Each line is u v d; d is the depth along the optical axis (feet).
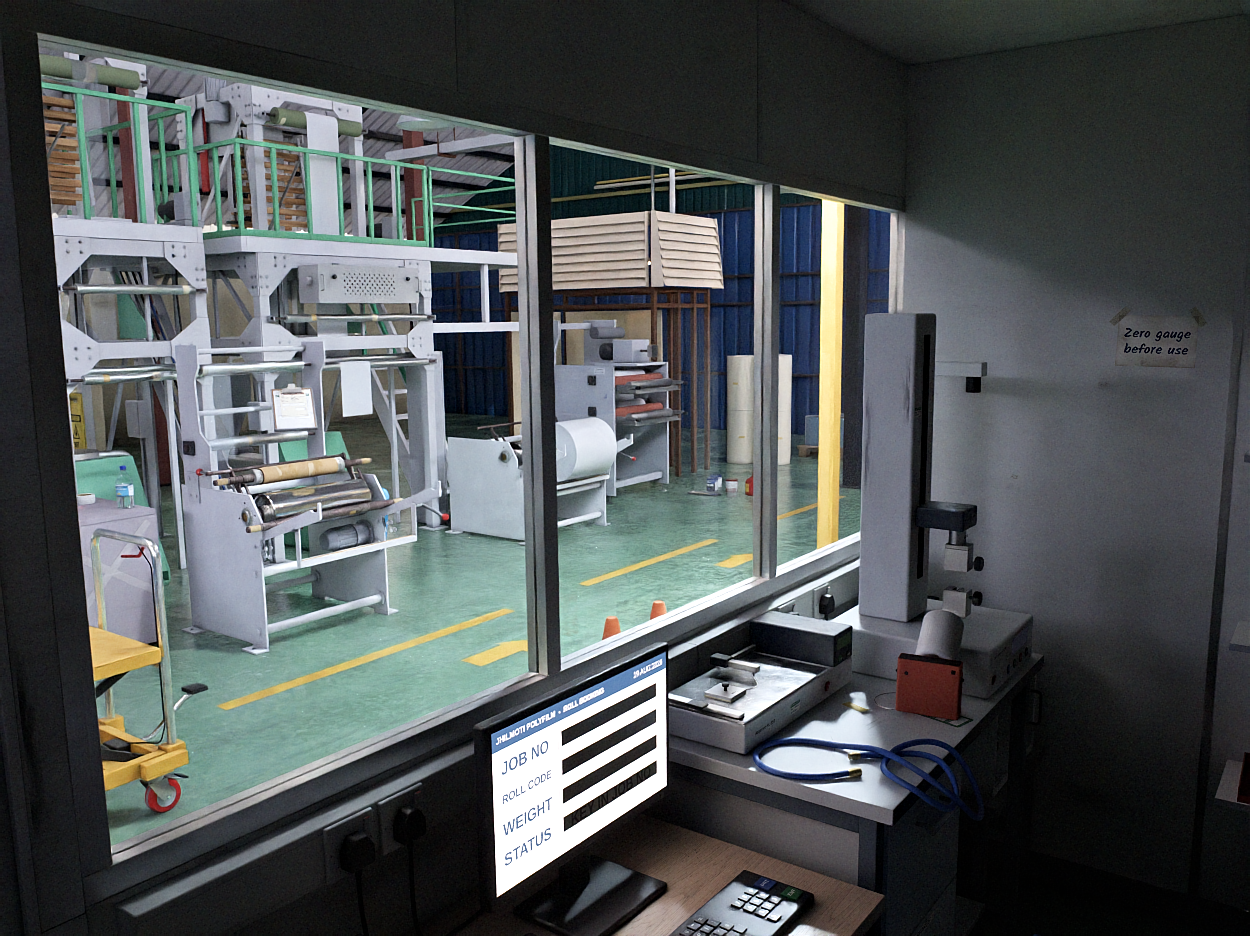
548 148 5.875
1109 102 9.025
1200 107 8.609
